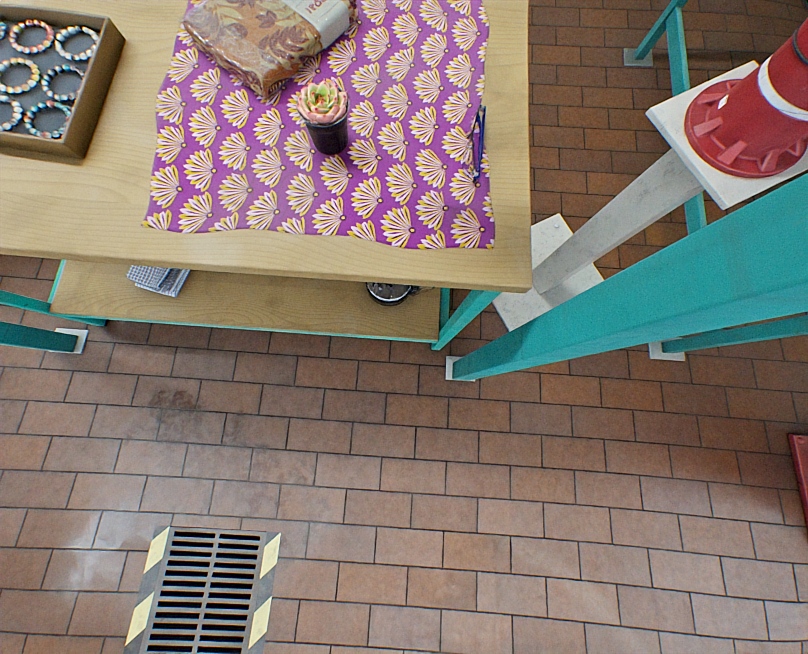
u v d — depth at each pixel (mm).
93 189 500
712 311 253
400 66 561
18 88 514
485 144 530
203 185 504
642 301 308
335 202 501
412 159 521
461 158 522
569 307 436
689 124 580
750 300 225
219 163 513
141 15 572
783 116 502
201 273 1093
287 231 489
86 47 544
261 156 517
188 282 1085
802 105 482
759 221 217
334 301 1078
